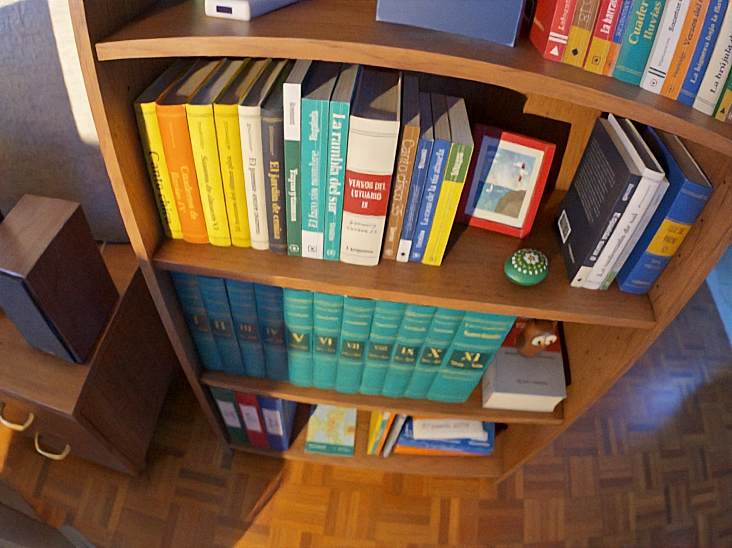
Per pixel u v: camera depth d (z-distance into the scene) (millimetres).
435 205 503
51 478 977
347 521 999
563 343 828
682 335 1402
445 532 979
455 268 566
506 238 609
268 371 784
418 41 339
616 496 1008
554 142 640
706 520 893
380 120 416
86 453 859
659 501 974
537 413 764
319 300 607
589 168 522
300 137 441
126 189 463
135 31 354
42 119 754
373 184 472
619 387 1261
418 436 981
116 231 975
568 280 561
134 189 481
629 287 545
